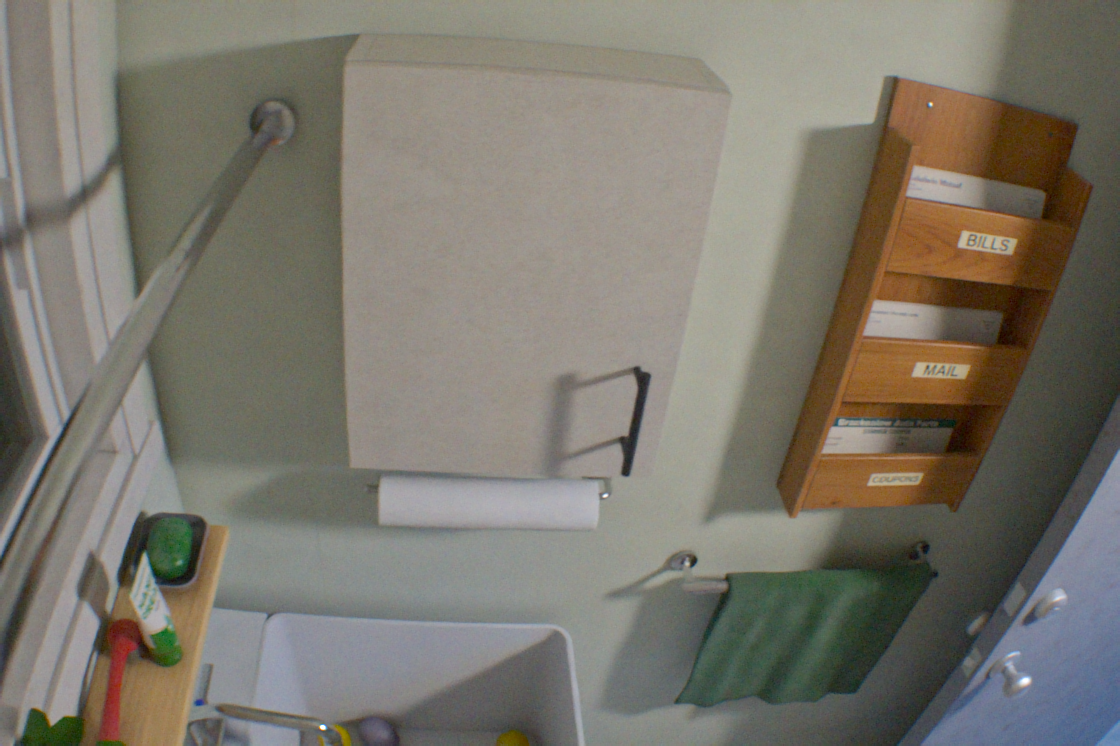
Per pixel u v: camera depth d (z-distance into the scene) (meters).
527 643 1.311
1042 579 1.050
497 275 0.829
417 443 0.939
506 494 1.054
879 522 1.295
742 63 0.860
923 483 1.144
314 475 1.131
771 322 1.054
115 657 0.746
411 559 1.240
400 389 0.895
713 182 0.791
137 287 0.937
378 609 1.302
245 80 0.818
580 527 1.074
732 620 1.273
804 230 0.983
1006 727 1.397
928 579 1.277
